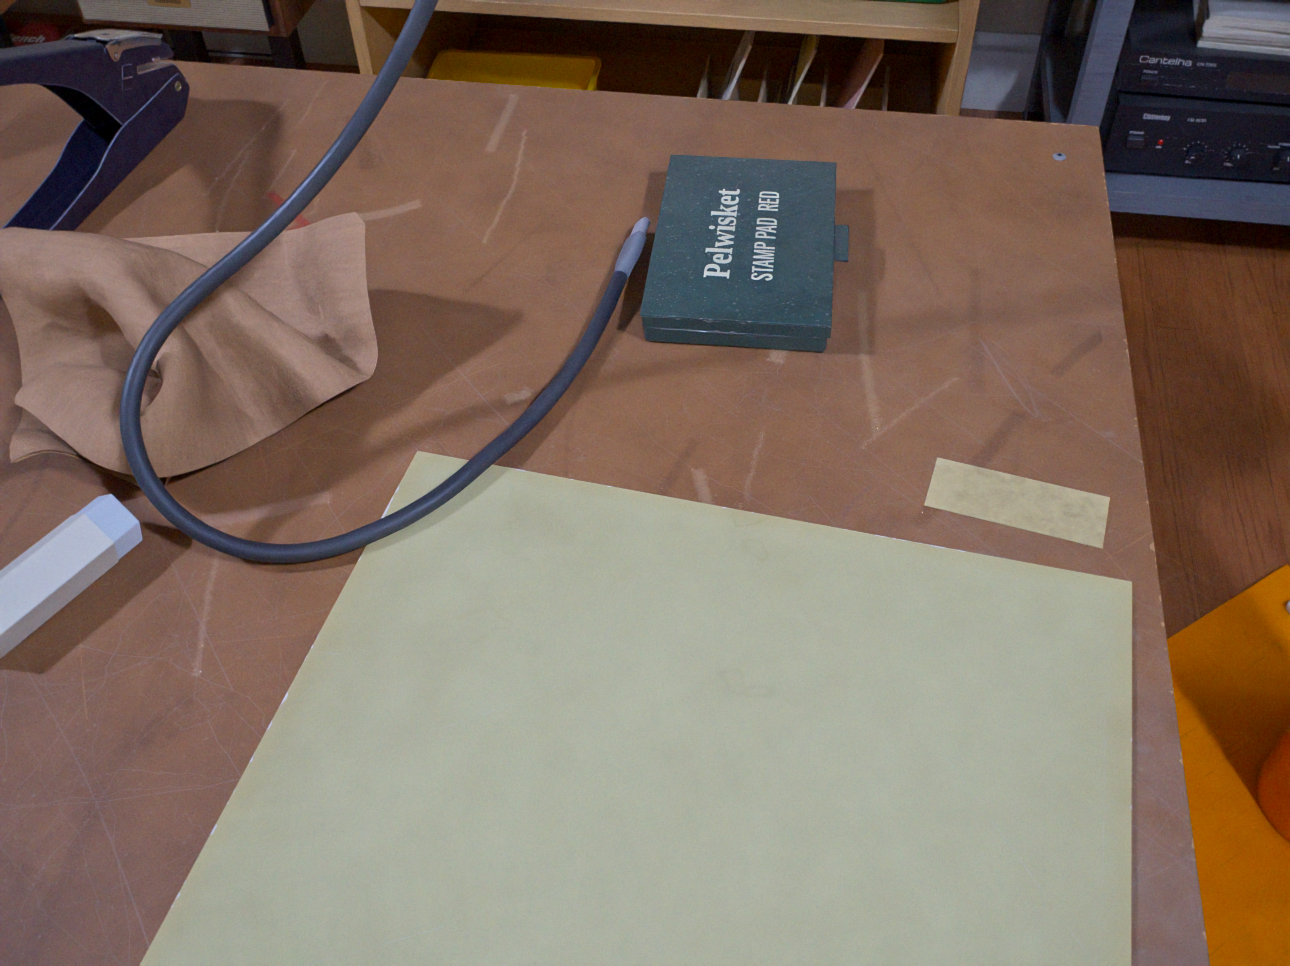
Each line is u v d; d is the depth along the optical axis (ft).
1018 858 1.111
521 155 1.916
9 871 1.134
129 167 1.899
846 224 1.775
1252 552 4.933
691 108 1.997
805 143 1.920
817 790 1.162
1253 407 5.488
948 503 1.408
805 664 1.258
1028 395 1.526
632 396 1.542
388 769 1.188
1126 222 6.434
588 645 1.280
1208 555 4.928
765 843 1.127
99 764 1.207
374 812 1.157
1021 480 1.429
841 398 1.531
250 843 1.139
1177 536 4.997
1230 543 4.966
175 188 1.878
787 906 1.086
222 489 1.452
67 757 1.213
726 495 1.426
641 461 1.466
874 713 1.217
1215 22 5.407
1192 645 4.590
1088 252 1.717
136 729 1.233
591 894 1.098
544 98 2.029
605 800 1.160
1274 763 4.055
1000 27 6.888
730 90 5.933
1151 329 5.858
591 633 1.290
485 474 1.448
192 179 1.893
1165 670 1.251
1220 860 4.020
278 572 1.365
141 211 1.839
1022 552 1.359
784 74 6.894
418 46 6.401
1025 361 1.569
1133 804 1.152
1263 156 5.662
